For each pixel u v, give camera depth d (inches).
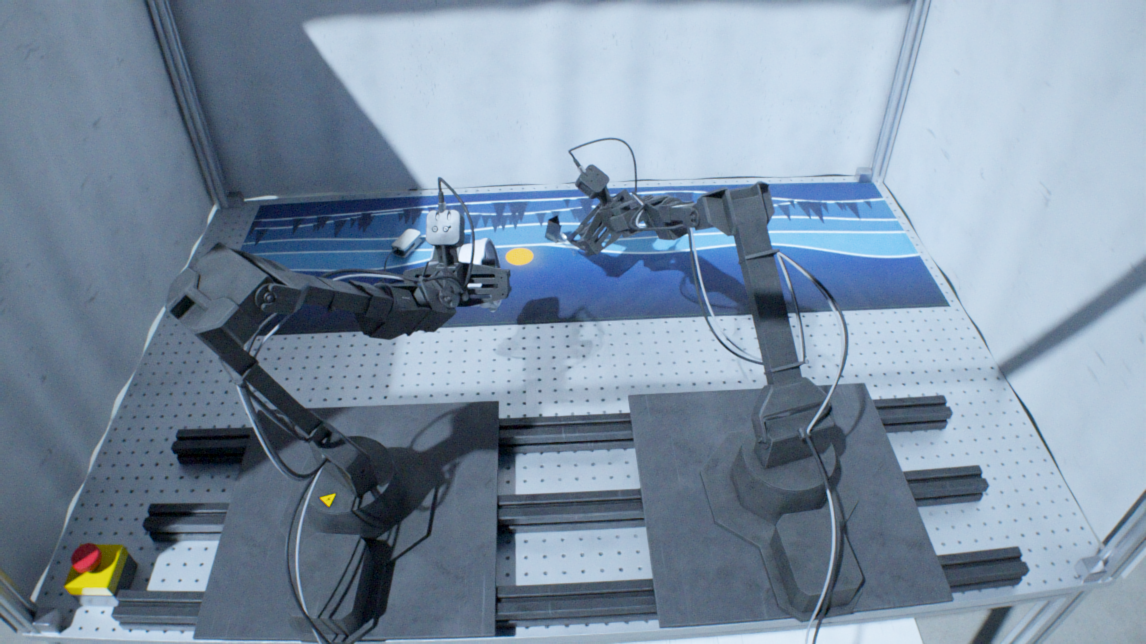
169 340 53.30
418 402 48.69
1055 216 43.09
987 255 51.06
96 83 46.83
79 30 44.56
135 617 35.93
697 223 40.00
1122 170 36.93
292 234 62.54
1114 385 38.49
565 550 40.70
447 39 58.10
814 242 60.57
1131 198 36.54
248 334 27.36
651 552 38.48
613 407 48.15
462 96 61.41
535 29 57.93
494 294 42.18
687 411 45.40
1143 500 36.31
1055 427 44.16
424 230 62.50
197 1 54.52
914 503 40.15
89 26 45.52
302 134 63.05
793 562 35.49
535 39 58.48
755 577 37.27
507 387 49.55
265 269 29.24
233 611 36.06
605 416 45.54
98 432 46.18
